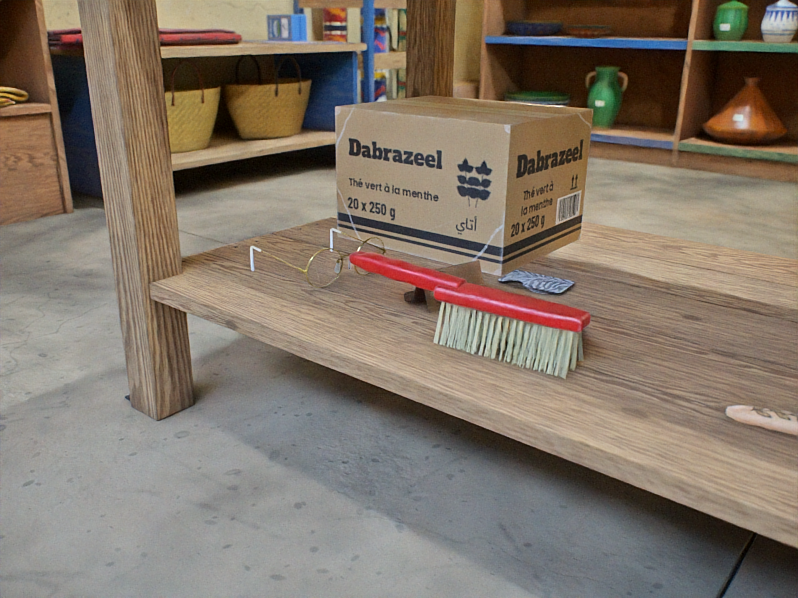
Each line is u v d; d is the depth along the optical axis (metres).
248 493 0.872
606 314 0.873
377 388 1.123
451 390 0.691
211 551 0.777
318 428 1.011
